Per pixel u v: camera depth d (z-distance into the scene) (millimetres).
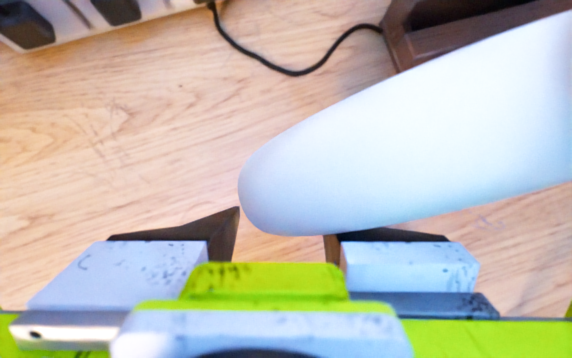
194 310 55
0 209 311
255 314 53
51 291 74
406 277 83
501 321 76
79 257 87
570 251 315
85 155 321
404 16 296
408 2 283
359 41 348
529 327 74
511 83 65
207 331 50
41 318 68
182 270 81
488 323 75
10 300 297
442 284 84
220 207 315
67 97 331
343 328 50
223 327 51
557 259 313
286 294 56
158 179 319
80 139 324
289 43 346
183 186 318
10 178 316
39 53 339
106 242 95
